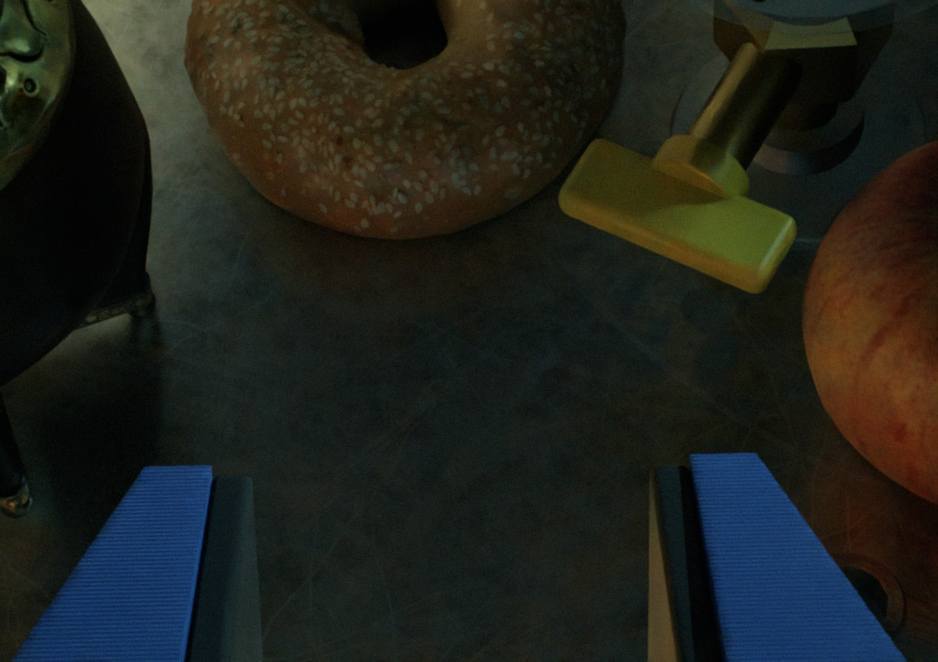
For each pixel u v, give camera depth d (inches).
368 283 21.54
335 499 20.57
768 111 19.87
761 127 19.82
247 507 5.32
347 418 20.92
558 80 21.26
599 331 21.17
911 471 18.88
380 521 20.44
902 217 18.47
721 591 4.93
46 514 20.67
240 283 21.62
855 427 18.93
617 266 21.47
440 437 20.78
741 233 19.32
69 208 18.07
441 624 19.97
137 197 19.03
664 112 22.20
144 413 21.07
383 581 20.19
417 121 21.01
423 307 21.39
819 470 20.42
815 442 20.54
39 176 17.78
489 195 21.20
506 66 21.21
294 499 20.59
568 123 21.35
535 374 21.01
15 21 17.58
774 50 19.93
